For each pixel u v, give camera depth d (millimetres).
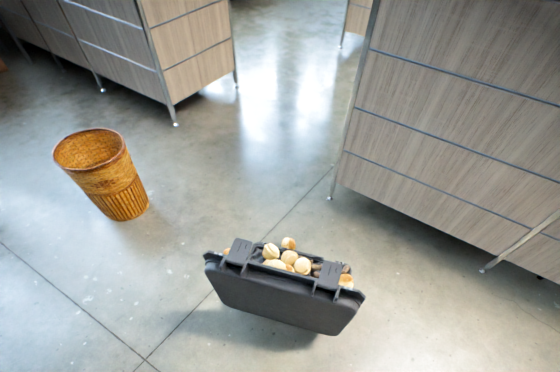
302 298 629
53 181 1331
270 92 1785
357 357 945
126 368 908
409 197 1067
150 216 1237
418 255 1166
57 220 1212
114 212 1164
